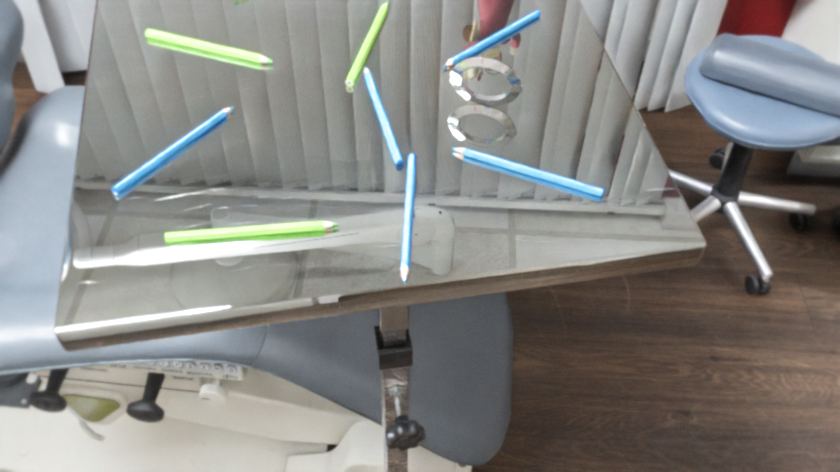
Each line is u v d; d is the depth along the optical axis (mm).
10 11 1461
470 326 1622
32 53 2358
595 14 2225
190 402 1601
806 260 2125
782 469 1754
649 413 1835
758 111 1768
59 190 1488
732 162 1999
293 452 1726
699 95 1821
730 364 1920
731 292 2055
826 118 1749
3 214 1426
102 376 1441
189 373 1352
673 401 1855
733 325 1991
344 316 1395
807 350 1948
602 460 1761
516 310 2010
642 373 1901
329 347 1341
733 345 1954
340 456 1583
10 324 1263
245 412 1609
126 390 1471
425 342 1509
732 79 1801
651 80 2382
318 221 860
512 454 1767
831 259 2129
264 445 1735
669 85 2400
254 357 1271
